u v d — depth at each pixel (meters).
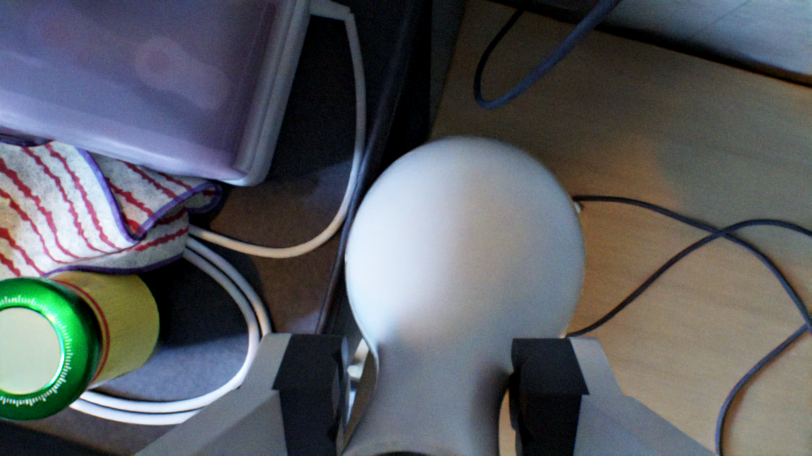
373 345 0.119
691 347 0.419
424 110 0.764
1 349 0.277
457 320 0.107
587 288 0.421
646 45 0.413
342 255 0.336
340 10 0.343
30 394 0.277
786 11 0.338
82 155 0.338
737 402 0.419
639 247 0.418
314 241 0.364
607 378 0.092
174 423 0.373
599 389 0.090
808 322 0.408
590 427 0.088
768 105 0.411
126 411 0.378
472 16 0.417
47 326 0.275
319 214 0.369
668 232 0.417
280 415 0.092
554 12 0.438
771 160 0.412
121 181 0.338
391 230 0.130
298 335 0.104
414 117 0.599
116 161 0.345
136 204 0.332
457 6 0.484
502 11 0.416
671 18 0.391
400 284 0.118
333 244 0.369
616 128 0.416
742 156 0.413
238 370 0.375
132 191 0.336
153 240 0.336
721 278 0.417
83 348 0.275
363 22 0.364
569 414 0.091
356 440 0.084
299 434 0.095
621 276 0.419
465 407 0.089
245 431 0.086
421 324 0.107
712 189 0.415
